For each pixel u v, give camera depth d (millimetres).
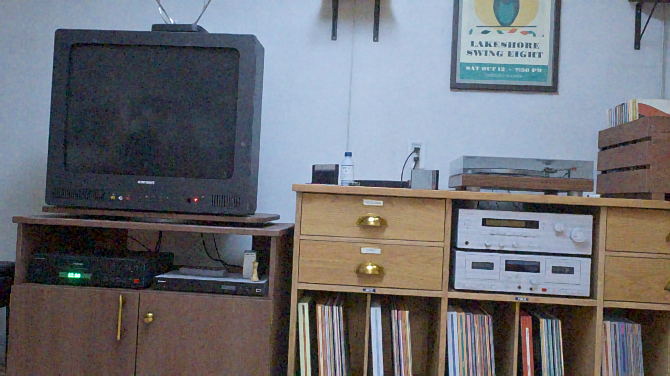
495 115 2355
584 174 2327
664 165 1862
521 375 1953
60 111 1881
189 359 1828
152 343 1836
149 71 1870
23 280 1912
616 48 2330
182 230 1842
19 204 2474
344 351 1968
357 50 2397
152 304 1839
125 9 2464
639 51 2324
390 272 1930
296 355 2015
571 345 2105
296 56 2412
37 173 2472
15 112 2484
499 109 2354
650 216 1881
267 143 2411
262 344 1814
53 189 1877
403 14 2388
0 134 2486
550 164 2336
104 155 1876
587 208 2010
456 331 1941
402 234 1930
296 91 2409
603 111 2328
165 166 1862
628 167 2057
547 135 2339
